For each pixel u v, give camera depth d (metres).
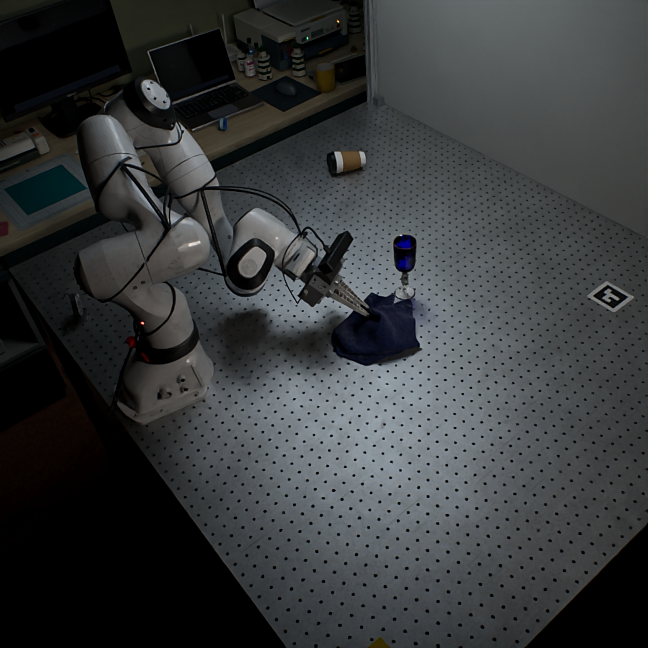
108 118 1.360
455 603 1.165
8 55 2.502
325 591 1.195
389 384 1.508
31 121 2.838
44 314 1.742
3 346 2.514
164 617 2.116
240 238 1.528
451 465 1.354
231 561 1.245
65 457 2.559
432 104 2.189
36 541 2.326
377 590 1.190
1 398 2.559
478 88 2.002
